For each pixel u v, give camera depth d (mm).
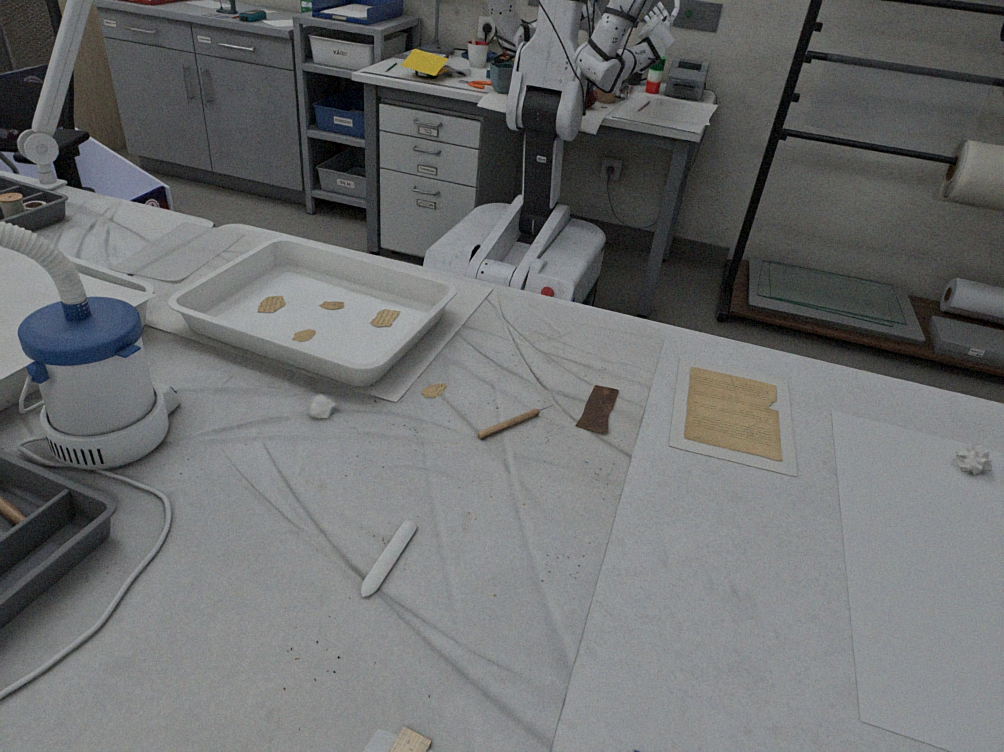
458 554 824
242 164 3381
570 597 788
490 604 771
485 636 738
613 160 3172
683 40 2858
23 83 2154
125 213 1493
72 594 738
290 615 739
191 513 840
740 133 2972
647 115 2491
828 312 2825
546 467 958
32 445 909
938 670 751
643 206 3270
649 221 3298
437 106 2657
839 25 2664
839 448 1047
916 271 3036
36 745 613
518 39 2308
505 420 1034
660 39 2302
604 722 674
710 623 776
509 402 1069
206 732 634
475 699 680
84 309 816
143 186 3165
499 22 2281
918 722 700
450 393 1076
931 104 2702
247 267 1263
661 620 774
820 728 688
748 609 796
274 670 688
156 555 787
